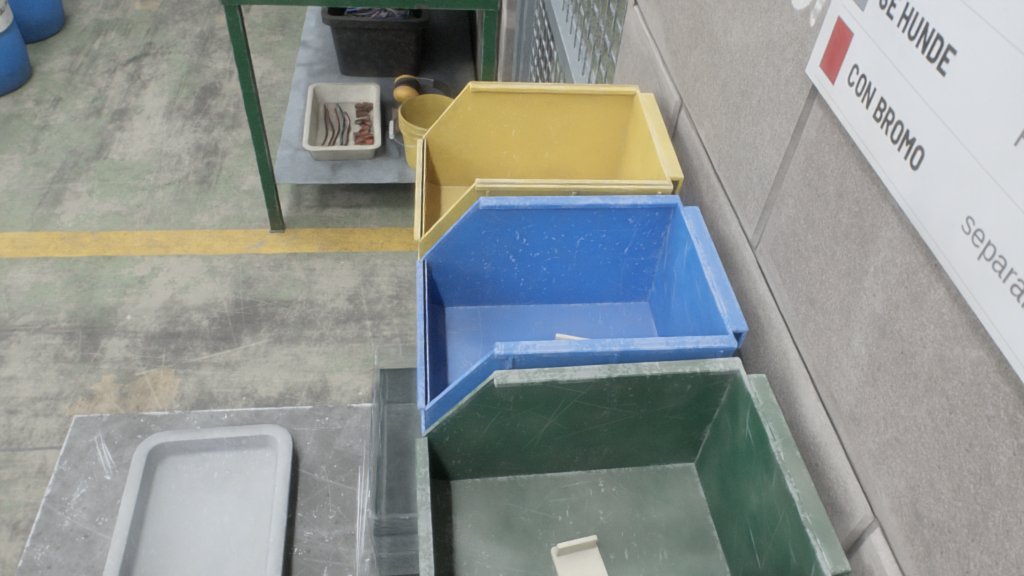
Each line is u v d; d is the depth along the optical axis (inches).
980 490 12.22
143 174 108.91
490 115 27.96
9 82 119.72
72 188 105.75
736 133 21.39
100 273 94.76
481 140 28.72
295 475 39.49
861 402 15.51
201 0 147.16
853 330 15.73
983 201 11.77
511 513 20.41
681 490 21.24
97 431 40.57
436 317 25.07
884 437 14.76
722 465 19.81
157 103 121.65
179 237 100.21
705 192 24.12
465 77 119.91
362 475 39.75
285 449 39.20
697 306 21.50
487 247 23.79
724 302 20.07
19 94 120.87
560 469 21.27
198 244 99.52
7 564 68.81
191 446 39.50
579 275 25.09
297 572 35.94
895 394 14.37
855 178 15.52
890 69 14.02
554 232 23.60
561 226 23.45
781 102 18.70
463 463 20.42
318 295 94.55
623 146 29.37
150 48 133.38
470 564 19.35
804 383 18.03
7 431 78.32
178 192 106.63
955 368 12.72
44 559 35.60
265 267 97.38
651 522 20.49
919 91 13.19
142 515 37.01
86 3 143.27
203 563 35.79
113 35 135.67
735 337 20.06
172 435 39.34
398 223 105.06
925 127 13.07
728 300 20.14
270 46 136.60
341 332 90.57
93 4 143.17
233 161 112.40
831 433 16.92
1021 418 11.34
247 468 39.42
